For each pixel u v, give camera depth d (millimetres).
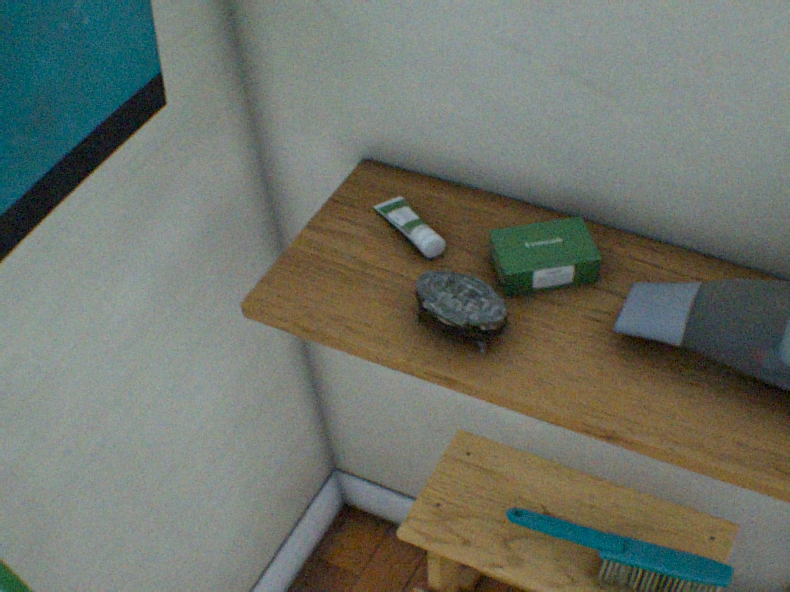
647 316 799
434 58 885
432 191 992
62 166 727
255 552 1508
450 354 844
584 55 801
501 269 875
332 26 911
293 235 1213
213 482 1295
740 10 692
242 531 1435
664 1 721
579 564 1131
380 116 979
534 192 960
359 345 859
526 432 1314
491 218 958
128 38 731
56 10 635
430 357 844
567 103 852
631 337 843
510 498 1204
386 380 1382
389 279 911
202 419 1209
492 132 924
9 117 642
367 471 1652
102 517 1064
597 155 883
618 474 1288
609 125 848
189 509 1256
